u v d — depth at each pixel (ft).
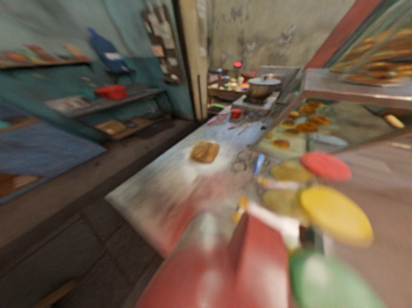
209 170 1.368
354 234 0.496
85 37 3.430
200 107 5.423
